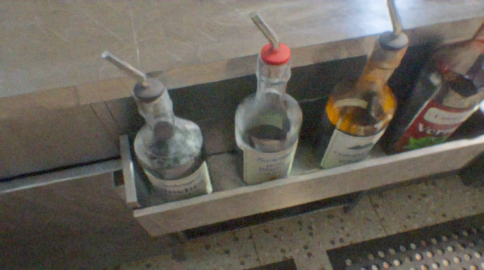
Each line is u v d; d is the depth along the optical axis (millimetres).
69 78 376
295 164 609
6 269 838
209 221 555
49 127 455
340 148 508
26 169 527
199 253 1154
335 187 551
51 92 374
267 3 437
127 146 493
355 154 516
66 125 459
